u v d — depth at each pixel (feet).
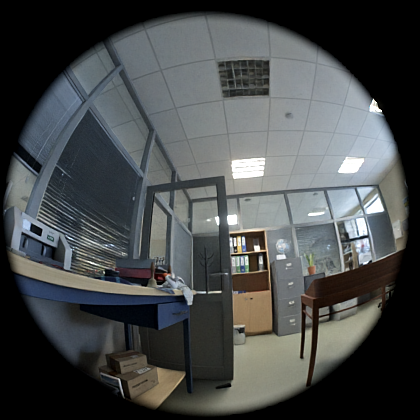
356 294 2.697
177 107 6.604
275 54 4.104
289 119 6.997
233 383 3.229
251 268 11.043
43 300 1.795
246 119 7.255
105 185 4.175
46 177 2.217
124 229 4.935
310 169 10.388
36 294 0.643
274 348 5.708
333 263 10.033
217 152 9.336
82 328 2.489
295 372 3.104
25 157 1.683
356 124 6.221
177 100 6.277
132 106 6.253
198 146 8.891
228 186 12.430
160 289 2.161
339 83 4.443
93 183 3.764
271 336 7.670
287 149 8.904
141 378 2.009
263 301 9.075
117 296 1.543
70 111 2.641
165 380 2.544
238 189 12.795
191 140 8.481
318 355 3.697
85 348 2.304
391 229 9.360
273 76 5.050
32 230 1.253
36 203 1.991
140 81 5.192
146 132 7.753
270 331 8.356
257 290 10.400
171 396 2.501
